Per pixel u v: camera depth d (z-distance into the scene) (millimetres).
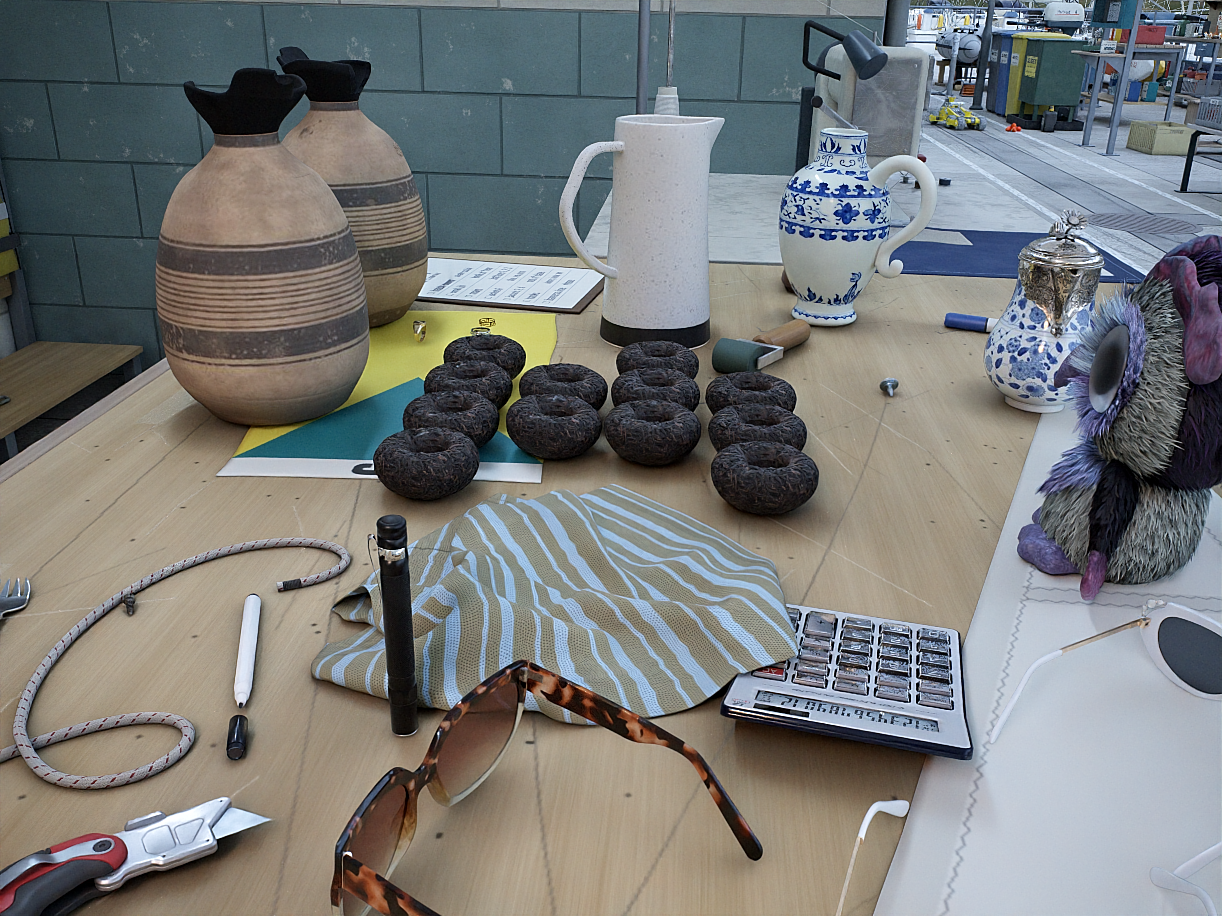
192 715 577
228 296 877
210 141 3193
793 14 2925
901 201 2143
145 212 3294
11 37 3123
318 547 752
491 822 507
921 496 855
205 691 597
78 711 578
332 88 1151
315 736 563
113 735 560
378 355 1156
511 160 3141
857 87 1725
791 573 735
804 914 460
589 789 530
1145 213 6724
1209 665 602
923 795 530
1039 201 7064
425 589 680
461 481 811
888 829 508
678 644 637
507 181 3165
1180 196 7378
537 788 530
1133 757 560
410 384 1073
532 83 3052
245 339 889
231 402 921
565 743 562
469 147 3136
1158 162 9019
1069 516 724
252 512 804
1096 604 704
